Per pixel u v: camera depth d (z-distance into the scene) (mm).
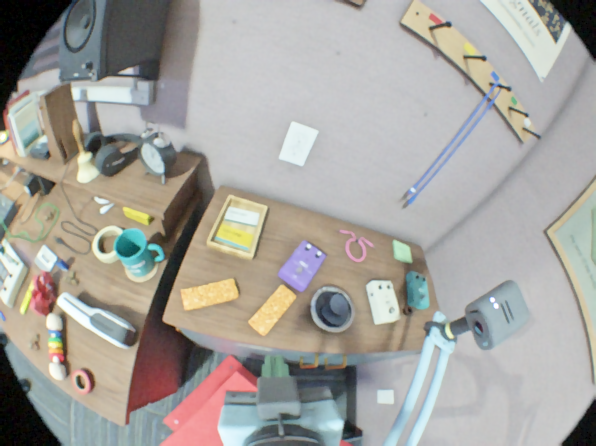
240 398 131
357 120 449
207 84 373
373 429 689
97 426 301
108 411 166
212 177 590
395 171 554
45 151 234
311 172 575
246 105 424
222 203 552
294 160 540
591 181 184
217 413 341
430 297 635
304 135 481
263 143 506
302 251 513
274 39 305
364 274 589
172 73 334
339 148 512
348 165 551
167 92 370
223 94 397
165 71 326
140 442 395
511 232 471
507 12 132
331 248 604
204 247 453
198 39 283
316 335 427
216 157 535
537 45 153
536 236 376
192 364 820
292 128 468
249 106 426
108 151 307
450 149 476
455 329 250
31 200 259
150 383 359
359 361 734
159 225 414
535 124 334
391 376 774
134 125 423
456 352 535
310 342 411
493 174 511
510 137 398
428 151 492
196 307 356
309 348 402
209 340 467
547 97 251
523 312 140
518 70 242
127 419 186
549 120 300
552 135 309
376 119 442
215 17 249
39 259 223
